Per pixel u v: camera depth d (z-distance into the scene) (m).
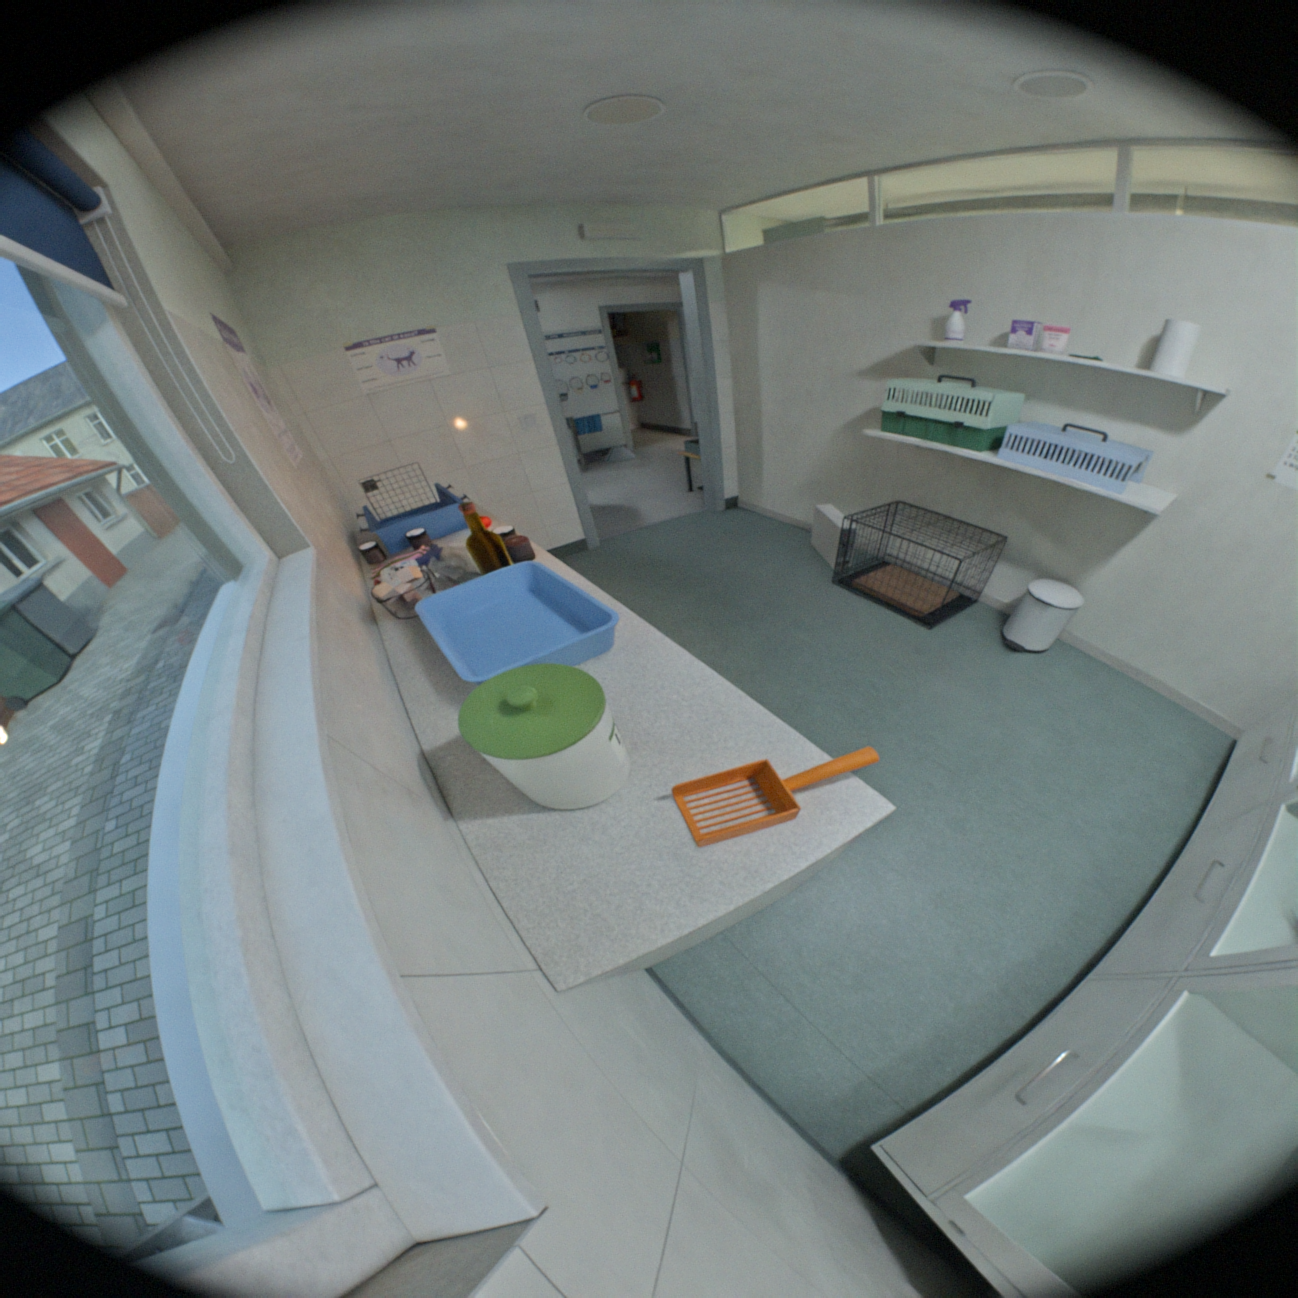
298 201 0.722
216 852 0.261
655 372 5.203
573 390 4.184
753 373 2.332
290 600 0.641
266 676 0.483
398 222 1.096
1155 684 1.491
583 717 0.504
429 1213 0.089
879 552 2.526
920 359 1.533
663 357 4.873
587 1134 0.196
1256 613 1.005
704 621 2.227
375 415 1.764
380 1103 0.146
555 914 0.498
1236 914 0.495
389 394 1.721
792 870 0.514
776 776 0.577
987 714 1.575
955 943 0.961
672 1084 0.406
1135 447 1.050
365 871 0.302
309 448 1.609
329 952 0.228
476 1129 0.139
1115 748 1.340
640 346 5.025
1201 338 0.663
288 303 1.181
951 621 2.031
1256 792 0.781
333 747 0.411
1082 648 1.751
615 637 0.920
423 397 1.811
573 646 0.808
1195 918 0.596
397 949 0.252
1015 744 1.447
